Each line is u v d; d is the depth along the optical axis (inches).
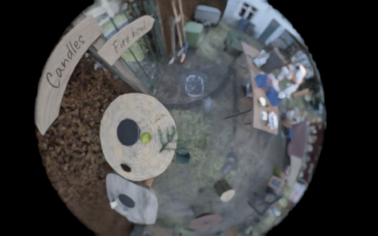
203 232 33.83
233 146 52.87
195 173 50.34
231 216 38.39
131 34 10.53
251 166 49.27
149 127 15.19
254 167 48.86
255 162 49.64
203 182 48.93
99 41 6.05
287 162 44.53
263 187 42.99
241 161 50.63
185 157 49.22
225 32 77.57
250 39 79.33
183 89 59.92
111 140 14.75
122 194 13.45
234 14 56.09
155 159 14.23
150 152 14.44
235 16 59.71
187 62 64.25
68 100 7.86
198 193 47.24
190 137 54.49
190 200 46.06
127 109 15.81
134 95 16.28
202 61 64.52
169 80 61.30
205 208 43.72
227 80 61.32
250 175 47.74
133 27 9.44
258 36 76.60
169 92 59.64
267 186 42.39
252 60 31.60
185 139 54.31
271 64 22.87
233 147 52.75
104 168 21.68
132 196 13.79
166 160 14.20
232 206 42.09
